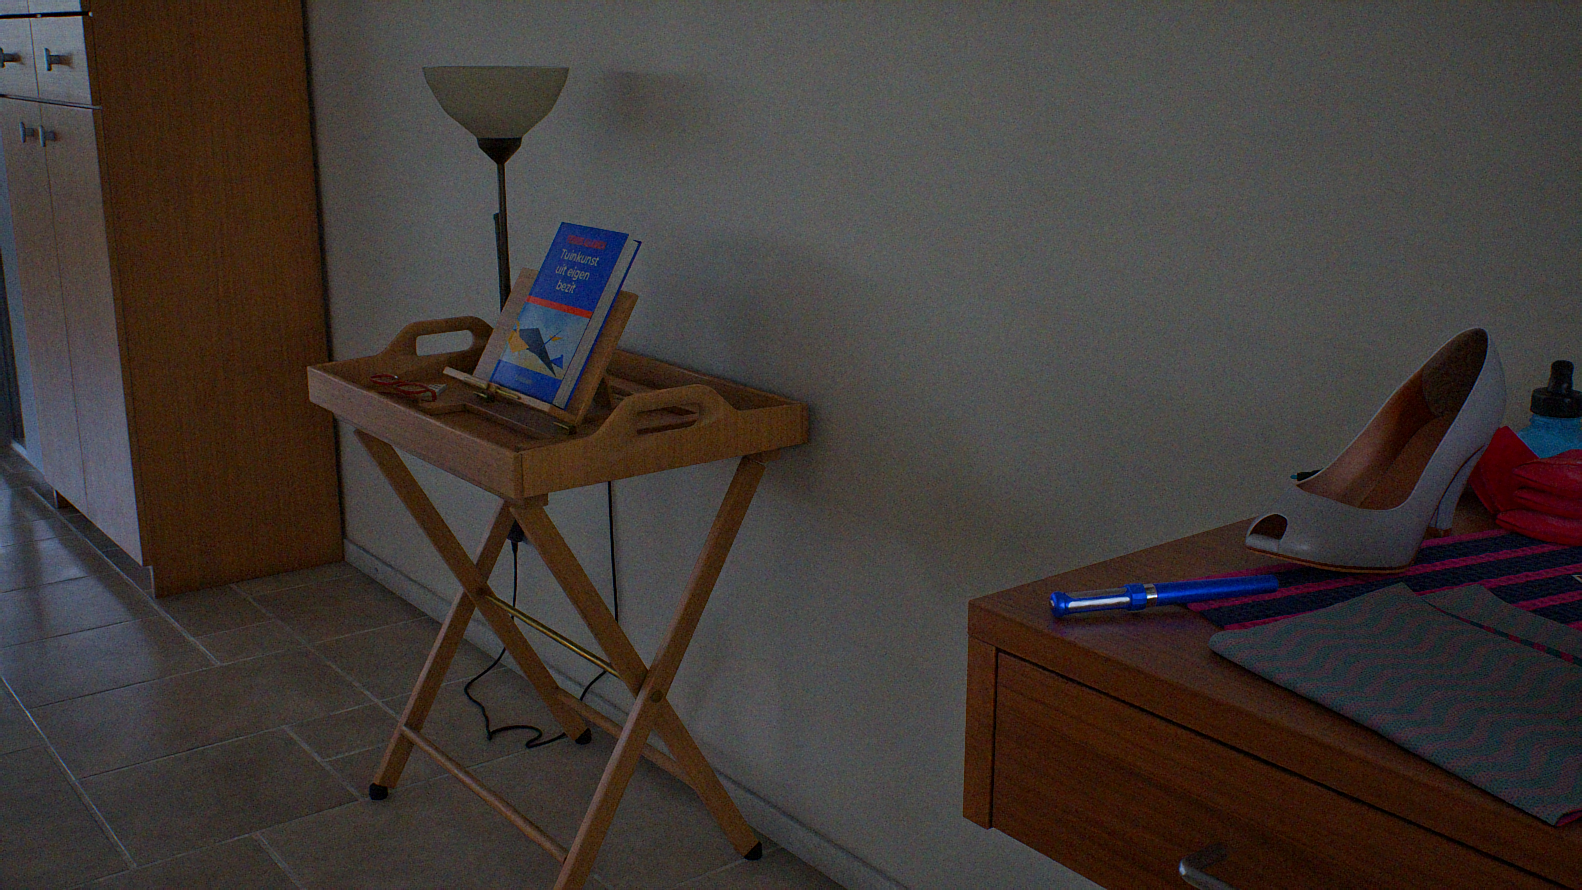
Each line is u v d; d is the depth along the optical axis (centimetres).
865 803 205.7
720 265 212.9
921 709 193.4
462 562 233.1
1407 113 130.3
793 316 201.7
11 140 349.6
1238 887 78.9
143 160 300.0
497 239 226.1
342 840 222.7
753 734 224.6
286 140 316.1
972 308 175.2
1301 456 143.8
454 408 210.7
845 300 192.8
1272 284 143.4
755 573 217.8
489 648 289.1
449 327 232.1
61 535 359.1
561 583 189.2
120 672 281.6
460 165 270.5
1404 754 71.8
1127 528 162.0
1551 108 120.8
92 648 292.6
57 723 260.6
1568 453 103.1
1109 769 84.8
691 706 237.1
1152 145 151.7
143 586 325.8
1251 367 146.6
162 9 296.7
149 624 304.7
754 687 222.5
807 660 211.1
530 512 184.2
